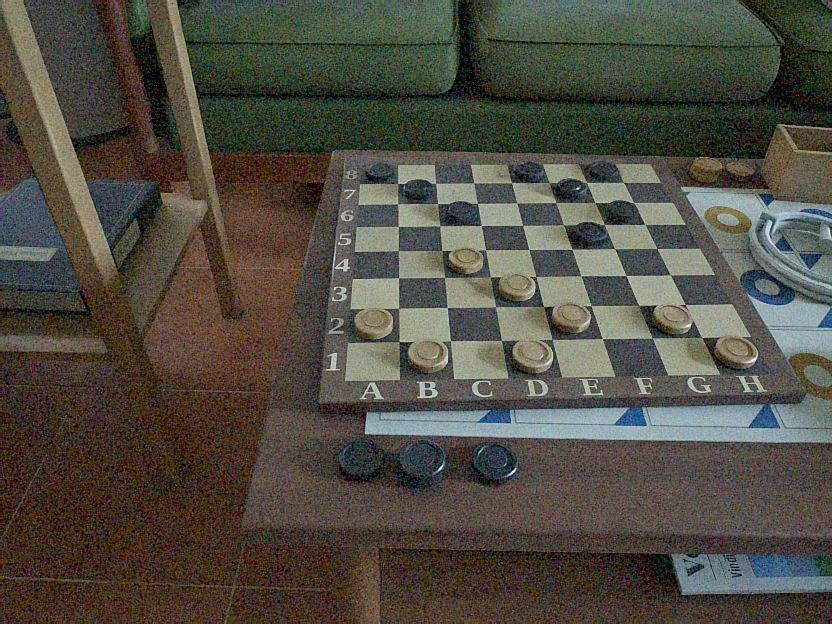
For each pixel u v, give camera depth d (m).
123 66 1.217
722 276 0.588
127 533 0.902
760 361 0.508
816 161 0.677
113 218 0.951
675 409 0.490
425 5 1.263
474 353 0.512
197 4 1.260
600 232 0.625
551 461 0.455
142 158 1.337
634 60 1.188
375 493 0.435
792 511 0.426
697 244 0.624
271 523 0.418
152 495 0.948
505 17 1.219
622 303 0.558
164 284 0.903
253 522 0.419
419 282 0.577
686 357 0.511
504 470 0.440
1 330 0.830
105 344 0.778
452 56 1.209
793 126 0.718
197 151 1.007
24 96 0.578
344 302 0.556
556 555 0.707
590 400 0.482
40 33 1.557
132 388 0.827
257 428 1.042
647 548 0.423
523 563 0.700
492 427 0.476
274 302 1.270
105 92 1.702
